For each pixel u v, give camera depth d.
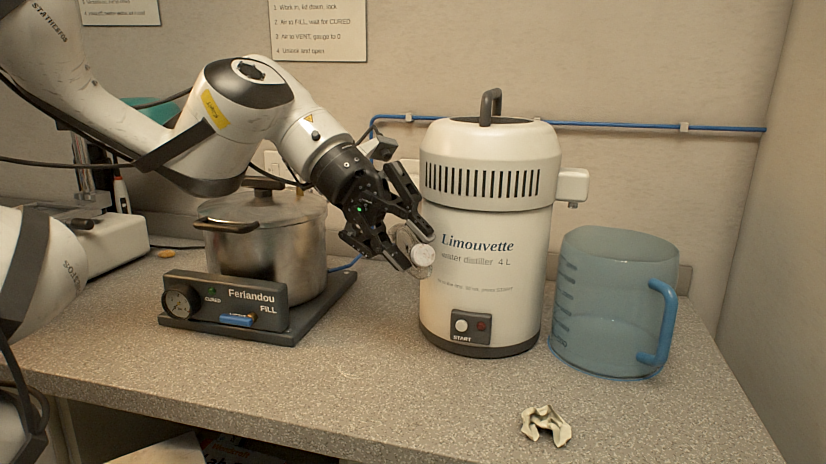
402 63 0.994
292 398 0.657
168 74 1.143
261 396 0.660
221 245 0.810
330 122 0.641
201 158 0.594
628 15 0.866
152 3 1.098
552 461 0.558
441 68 0.976
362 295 0.954
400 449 0.580
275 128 0.633
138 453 0.692
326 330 0.826
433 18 0.953
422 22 0.961
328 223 1.146
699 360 0.756
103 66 1.183
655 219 0.953
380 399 0.657
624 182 0.948
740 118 0.867
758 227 0.839
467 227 0.692
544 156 0.669
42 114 1.274
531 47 0.922
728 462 0.561
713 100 0.870
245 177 0.872
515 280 0.715
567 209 0.991
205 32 1.088
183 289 0.777
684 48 0.859
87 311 0.882
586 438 0.593
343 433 0.597
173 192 1.237
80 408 0.835
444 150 0.679
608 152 0.940
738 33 0.833
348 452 0.603
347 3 0.985
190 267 1.077
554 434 0.578
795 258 0.712
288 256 0.823
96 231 0.996
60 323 0.841
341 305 0.913
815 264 0.660
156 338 0.797
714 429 0.612
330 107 1.061
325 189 0.631
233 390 0.672
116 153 0.601
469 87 0.973
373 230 0.639
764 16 0.817
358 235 0.672
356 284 1.002
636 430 0.608
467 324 0.726
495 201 0.668
